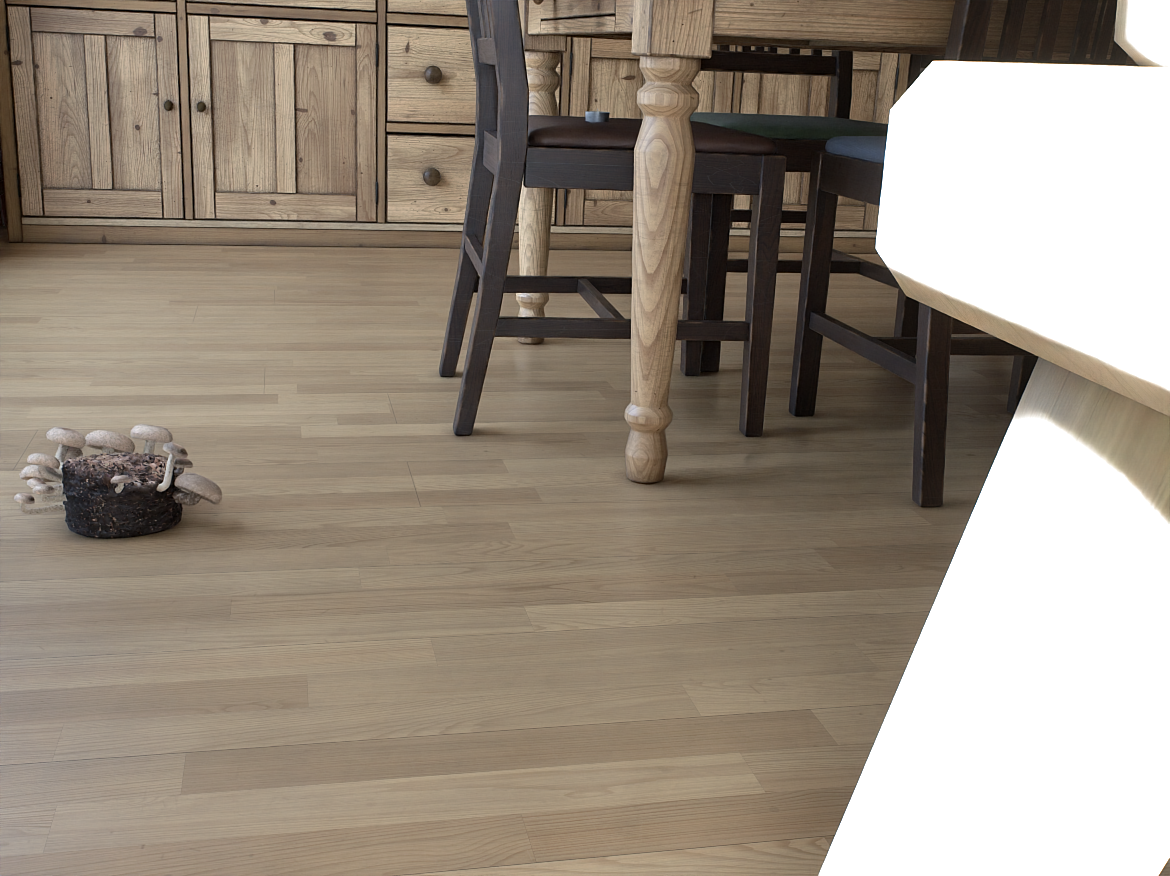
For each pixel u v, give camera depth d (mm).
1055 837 132
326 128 3770
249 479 1788
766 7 1681
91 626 1324
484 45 2110
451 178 3876
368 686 1227
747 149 1979
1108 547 121
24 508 1552
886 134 2476
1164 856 137
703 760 1125
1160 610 120
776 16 1688
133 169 3688
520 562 1542
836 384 2476
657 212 1727
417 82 3778
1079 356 102
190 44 3618
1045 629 126
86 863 947
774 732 1178
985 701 133
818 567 1569
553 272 3590
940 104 123
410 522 1655
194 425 2024
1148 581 119
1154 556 119
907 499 1833
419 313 2954
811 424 2192
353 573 1487
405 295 3159
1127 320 92
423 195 3872
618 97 3927
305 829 1000
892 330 3012
